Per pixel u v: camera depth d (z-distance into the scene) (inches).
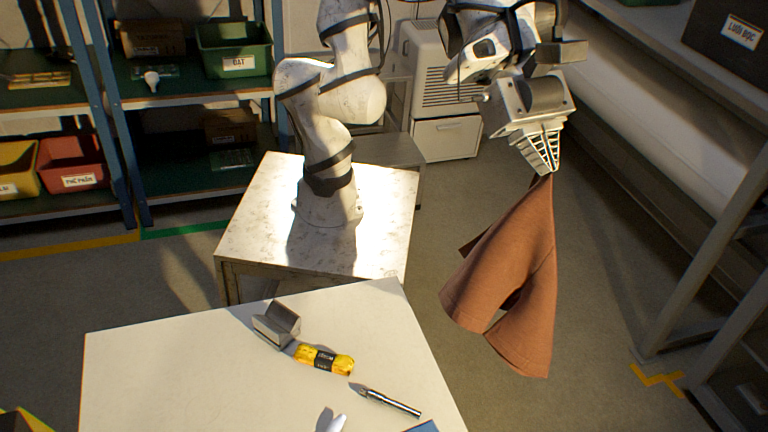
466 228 91.93
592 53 79.80
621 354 75.21
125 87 74.92
